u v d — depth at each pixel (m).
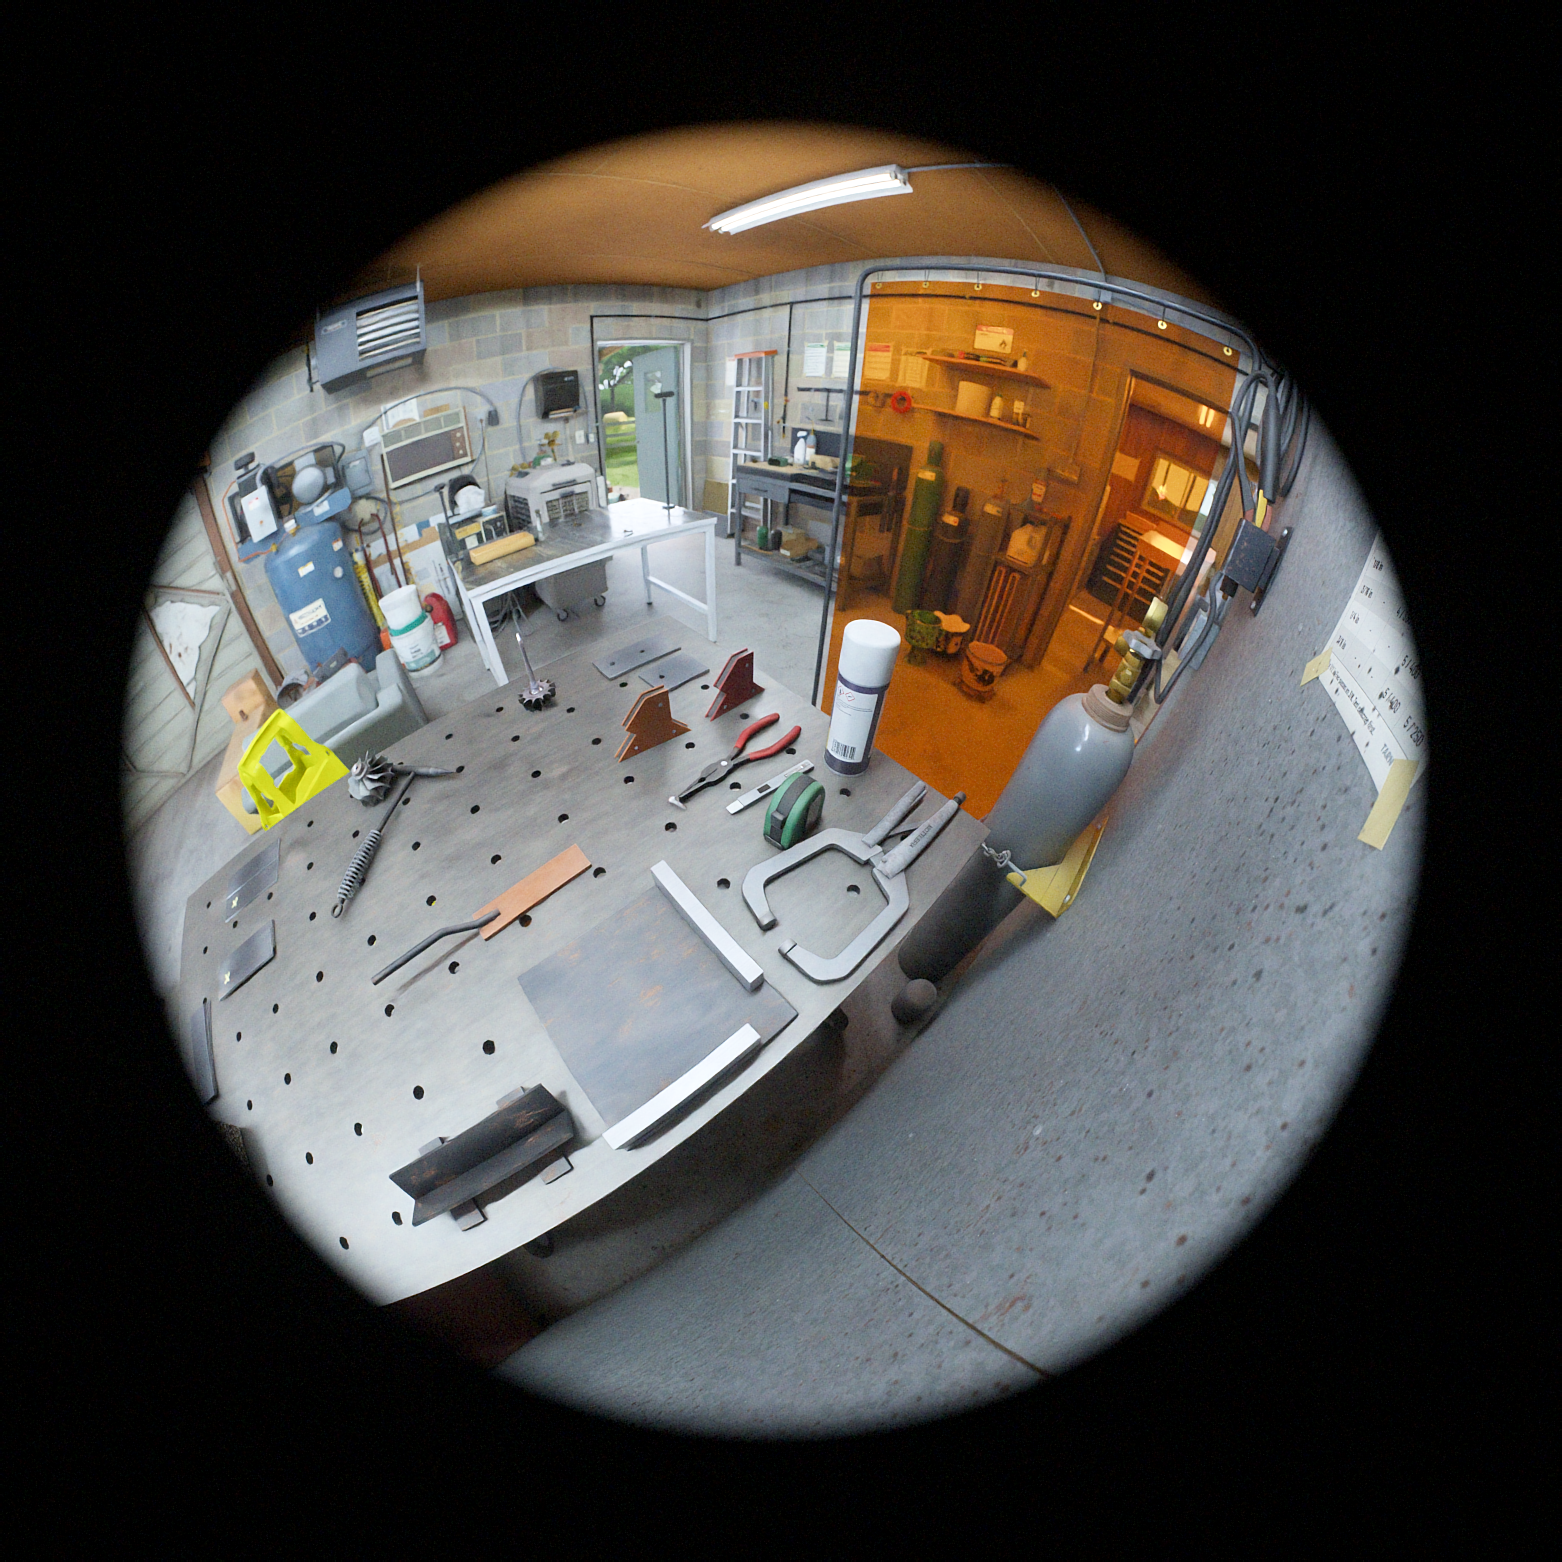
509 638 2.602
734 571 3.398
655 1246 0.691
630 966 0.389
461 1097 0.280
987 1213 0.175
